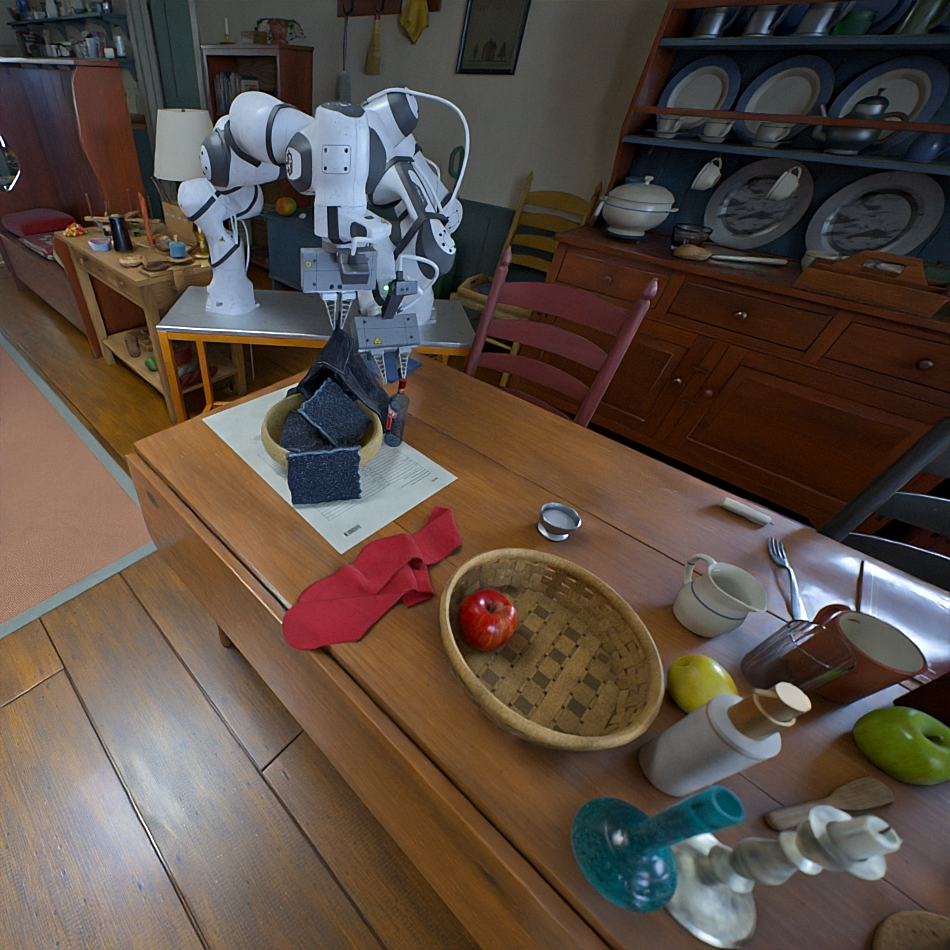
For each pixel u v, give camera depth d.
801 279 1.511
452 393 1.141
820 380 1.588
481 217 2.656
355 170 0.690
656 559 0.757
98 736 1.195
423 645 0.626
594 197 2.171
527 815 0.484
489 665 0.605
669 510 0.848
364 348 0.913
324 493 0.812
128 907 0.950
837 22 1.408
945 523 0.781
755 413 1.760
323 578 0.704
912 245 1.573
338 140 0.664
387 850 1.036
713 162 1.860
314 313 1.560
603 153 2.118
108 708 1.245
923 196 1.525
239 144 0.967
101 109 2.149
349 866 1.013
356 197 0.717
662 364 1.915
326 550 0.746
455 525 0.783
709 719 0.434
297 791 1.116
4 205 3.197
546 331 1.265
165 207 2.146
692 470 2.124
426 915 0.957
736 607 0.594
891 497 0.802
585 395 1.248
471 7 2.236
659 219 1.814
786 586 0.724
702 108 1.805
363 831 1.061
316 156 0.697
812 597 0.710
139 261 1.872
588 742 0.473
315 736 0.776
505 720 0.499
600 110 2.059
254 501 0.826
